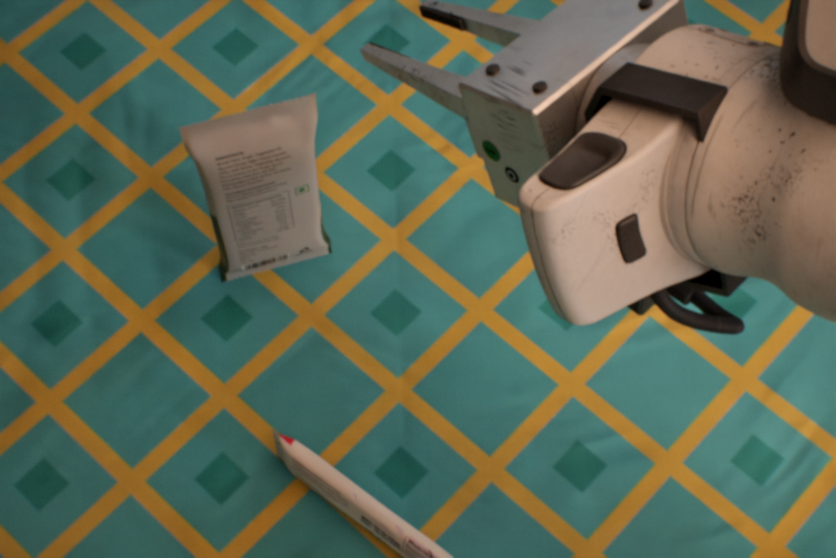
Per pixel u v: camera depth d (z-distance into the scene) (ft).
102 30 3.352
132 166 3.168
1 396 2.896
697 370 2.930
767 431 2.865
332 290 3.018
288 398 2.897
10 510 2.779
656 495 2.799
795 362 2.940
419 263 3.050
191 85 3.276
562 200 1.643
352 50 3.326
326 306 2.999
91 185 3.143
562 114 1.822
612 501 2.793
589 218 1.668
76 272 3.037
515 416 2.879
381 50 2.201
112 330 2.970
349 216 3.107
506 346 2.955
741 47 1.700
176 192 3.135
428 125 3.224
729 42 1.718
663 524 2.770
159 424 2.868
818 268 1.539
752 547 2.748
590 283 1.723
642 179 1.669
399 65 2.147
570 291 1.723
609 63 1.829
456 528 2.765
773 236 1.577
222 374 2.922
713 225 1.656
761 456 2.839
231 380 2.916
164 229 3.089
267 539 2.752
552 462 2.832
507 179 1.956
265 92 3.267
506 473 2.820
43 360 2.936
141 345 2.953
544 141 1.819
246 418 2.875
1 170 3.161
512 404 2.892
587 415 2.881
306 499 2.792
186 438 2.853
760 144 1.596
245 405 2.889
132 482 2.808
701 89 1.643
